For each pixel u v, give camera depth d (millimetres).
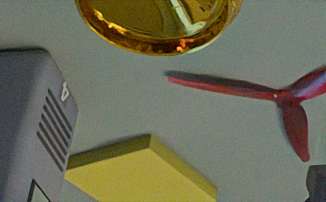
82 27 288
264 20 269
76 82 325
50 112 298
